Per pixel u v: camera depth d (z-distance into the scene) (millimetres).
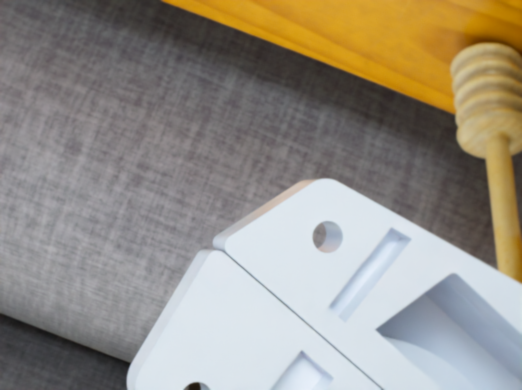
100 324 493
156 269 449
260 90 453
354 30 405
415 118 459
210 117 447
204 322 159
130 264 451
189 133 444
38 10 452
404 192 447
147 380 158
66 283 469
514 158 459
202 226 442
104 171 441
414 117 459
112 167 441
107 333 498
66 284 470
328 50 418
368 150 451
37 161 442
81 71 446
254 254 160
